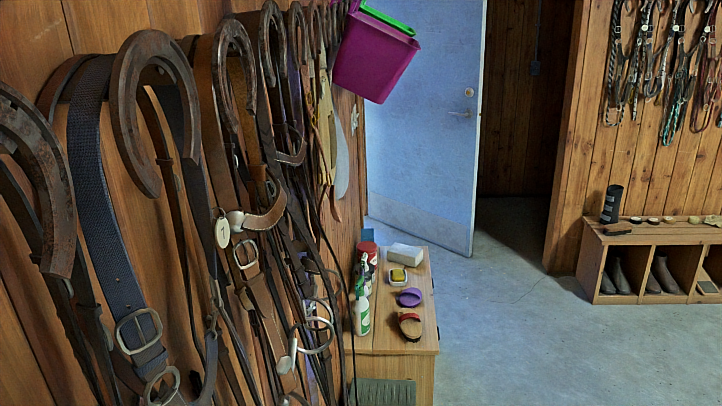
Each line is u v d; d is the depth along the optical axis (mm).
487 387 2315
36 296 309
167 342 492
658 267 2938
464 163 3193
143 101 414
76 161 300
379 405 1755
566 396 2231
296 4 807
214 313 490
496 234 3759
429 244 3661
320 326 1452
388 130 3626
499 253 3489
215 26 629
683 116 2680
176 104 416
